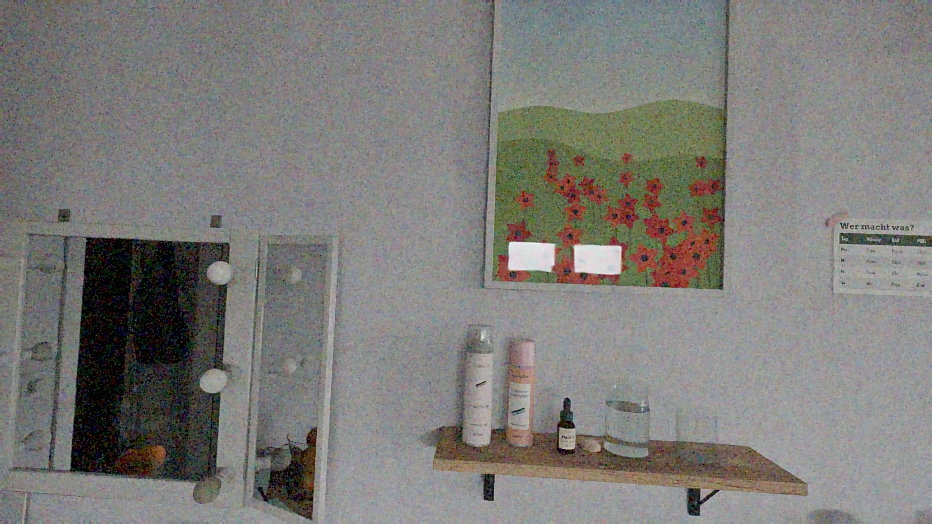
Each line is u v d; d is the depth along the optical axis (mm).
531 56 900
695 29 884
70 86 959
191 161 940
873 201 864
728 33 872
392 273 909
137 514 921
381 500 896
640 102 886
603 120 888
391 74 923
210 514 913
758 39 886
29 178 957
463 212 906
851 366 857
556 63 897
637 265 876
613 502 872
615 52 891
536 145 894
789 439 858
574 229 884
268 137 932
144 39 954
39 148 958
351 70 927
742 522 858
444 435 837
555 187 889
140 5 957
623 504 871
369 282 911
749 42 886
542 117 895
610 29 893
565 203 887
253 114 936
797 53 881
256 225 928
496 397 890
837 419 855
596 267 880
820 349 861
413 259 908
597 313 885
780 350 865
